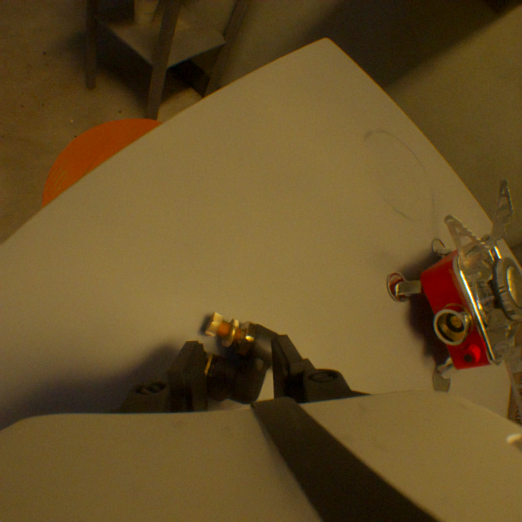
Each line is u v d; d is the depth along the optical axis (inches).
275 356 4.56
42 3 39.97
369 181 10.77
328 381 3.26
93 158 17.25
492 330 7.83
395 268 9.82
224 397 5.58
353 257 9.15
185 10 35.13
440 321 8.41
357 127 11.70
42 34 38.10
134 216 6.75
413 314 9.50
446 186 13.45
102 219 6.41
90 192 6.47
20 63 35.01
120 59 42.81
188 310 6.58
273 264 7.87
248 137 9.00
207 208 7.61
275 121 9.75
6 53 34.33
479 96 25.11
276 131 9.60
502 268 7.56
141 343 5.94
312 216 8.99
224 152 8.43
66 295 5.60
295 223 8.63
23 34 36.54
